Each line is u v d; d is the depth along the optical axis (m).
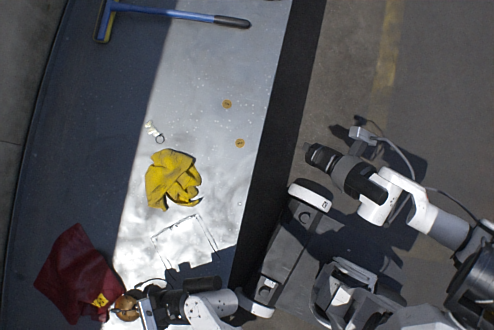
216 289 0.894
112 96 1.145
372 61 1.962
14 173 1.081
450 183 1.944
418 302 1.913
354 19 1.970
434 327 0.554
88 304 1.082
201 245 1.132
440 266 1.924
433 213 0.844
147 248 1.128
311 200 1.723
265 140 1.931
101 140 1.138
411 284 1.917
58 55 1.146
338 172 0.929
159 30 1.157
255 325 1.891
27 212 1.123
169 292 0.960
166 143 1.142
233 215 1.138
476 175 1.950
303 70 1.951
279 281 1.713
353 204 1.927
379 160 1.940
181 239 1.131
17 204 1.102
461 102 1.965
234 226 1.137
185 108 1.148
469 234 0.815
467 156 1.953
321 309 1.238
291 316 1.897
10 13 0.865
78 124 1.138
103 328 1.113
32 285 1.113
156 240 1.129
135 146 1.140
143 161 1.138
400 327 0.599
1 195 1.028
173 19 1.159
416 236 1.928
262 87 1.156
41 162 1.130
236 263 1.902
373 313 0.975
